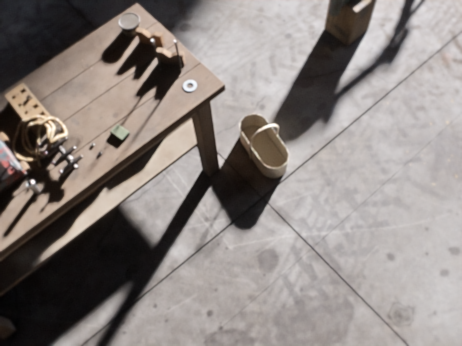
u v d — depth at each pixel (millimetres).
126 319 2488
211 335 2437
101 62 2158
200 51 3146
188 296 2521
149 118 2030
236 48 3143
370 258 2555
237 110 2956
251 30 3196
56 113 2062
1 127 2048
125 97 2077
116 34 2218
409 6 3223
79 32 3260
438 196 2675
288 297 2495
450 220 2616
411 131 2845
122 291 2547
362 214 2655
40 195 1912
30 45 3237
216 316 2474
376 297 2472
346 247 2586
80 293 2552
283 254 2587
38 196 1911
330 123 2891
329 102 2949
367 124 2877
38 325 2494
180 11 3290
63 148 1992
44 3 3383
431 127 2849
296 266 2558
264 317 2461
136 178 2482
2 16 3356
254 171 2789
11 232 1855
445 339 2370
